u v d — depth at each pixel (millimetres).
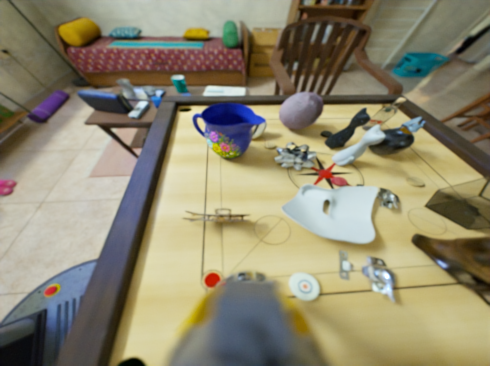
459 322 197
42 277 731
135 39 1654
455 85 2114
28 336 432
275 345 54
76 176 1075
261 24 1806
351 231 235
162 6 1627
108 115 836
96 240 833
